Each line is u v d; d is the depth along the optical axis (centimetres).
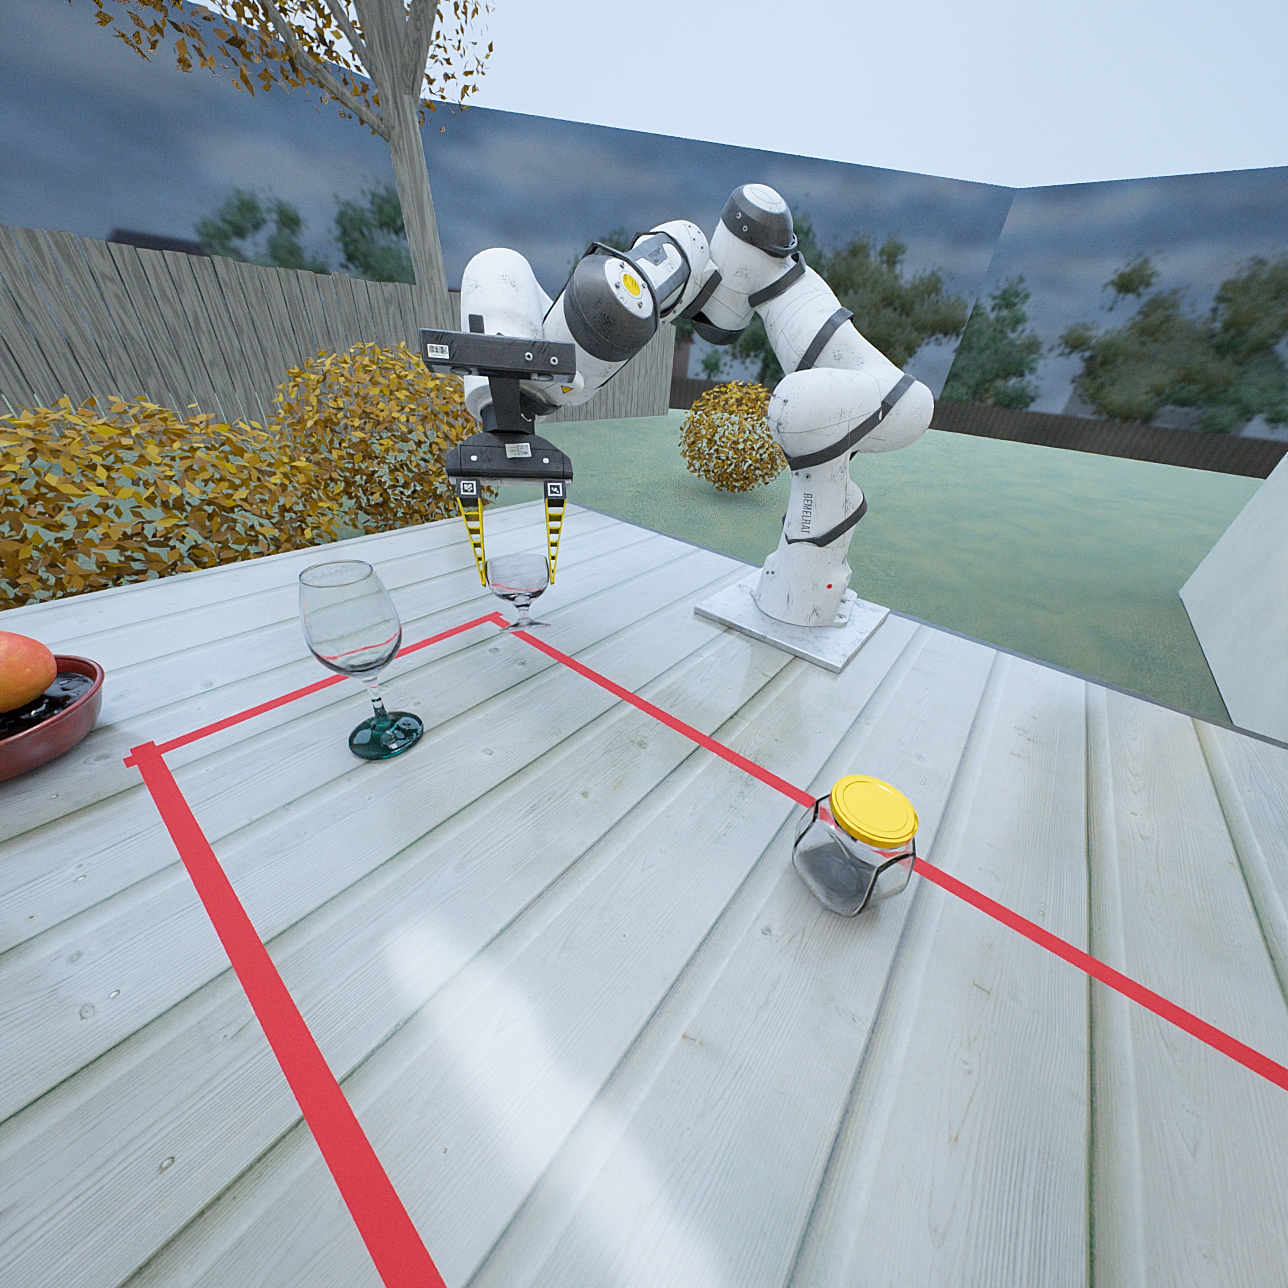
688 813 48.1
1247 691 196.5
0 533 132.9
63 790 44.7
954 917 41.1
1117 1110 31.0
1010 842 48.3
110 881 38.1
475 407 52.0
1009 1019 34.9
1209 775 59.3
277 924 36.4
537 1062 30.7
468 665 66.3
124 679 58.3
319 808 45.2
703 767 53.6
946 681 72.6
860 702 66.3
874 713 64.5
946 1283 24.5
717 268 73.0
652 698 63.4
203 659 62.8
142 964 33.5
